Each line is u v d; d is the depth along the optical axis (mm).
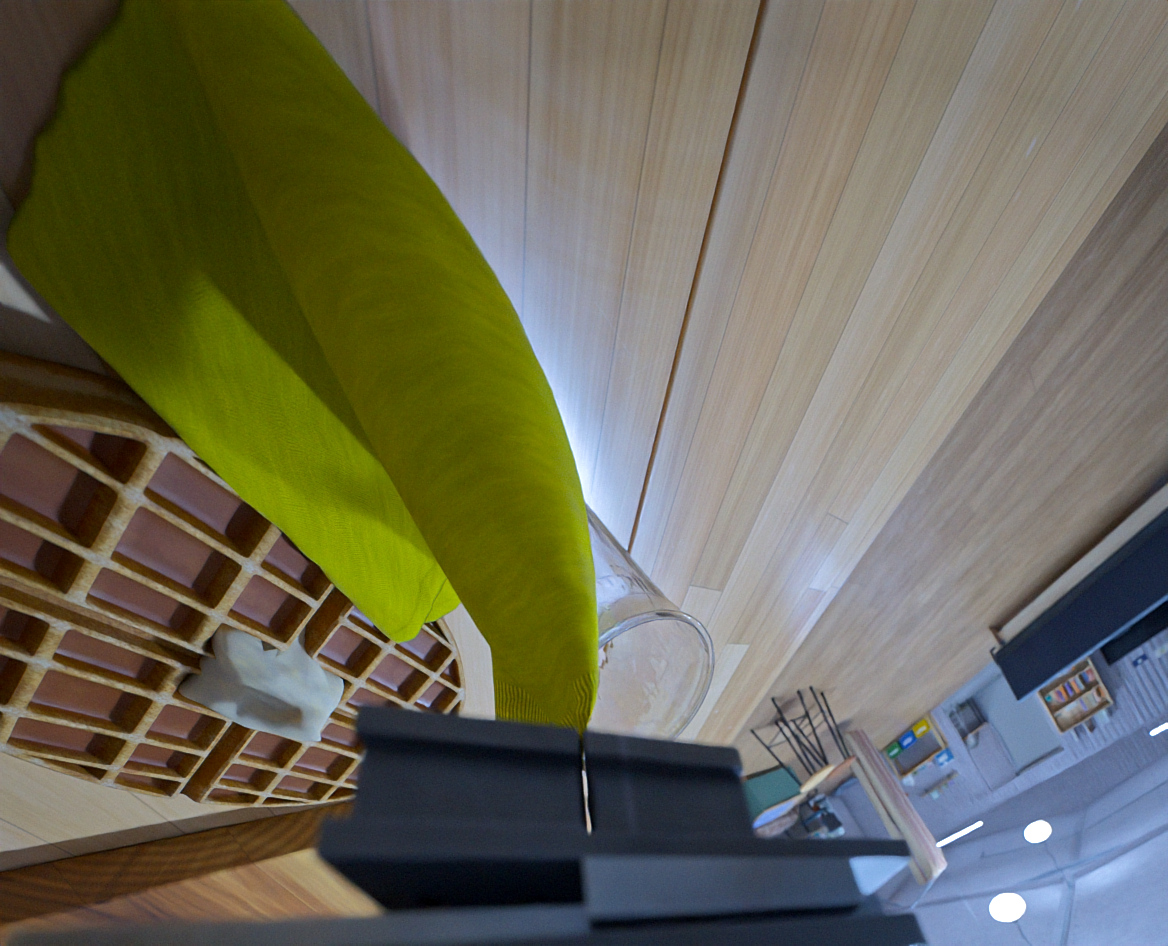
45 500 106
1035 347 1347
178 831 214
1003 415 1546
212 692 154
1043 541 3031
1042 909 5600
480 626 121
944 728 7364
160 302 94
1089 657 5733
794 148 136
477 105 100
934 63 138
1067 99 167
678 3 104
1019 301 234
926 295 201
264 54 72
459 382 93
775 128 130
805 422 222
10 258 86
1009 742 9095
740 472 225
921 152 155
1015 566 3148
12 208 82
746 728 2766
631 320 149
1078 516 3009
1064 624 3969
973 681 7194
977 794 7546
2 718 132
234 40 71
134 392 104
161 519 119
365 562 145
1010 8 137
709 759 57
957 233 186
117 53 76
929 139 153
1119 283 1322
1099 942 4100
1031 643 4199
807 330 184
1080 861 5760
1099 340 1500
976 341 241
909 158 154
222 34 70
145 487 112
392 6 86
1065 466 2202
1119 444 2361
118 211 86
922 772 7985
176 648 146
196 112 83
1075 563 4177
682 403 181
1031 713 8589
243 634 150
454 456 98
